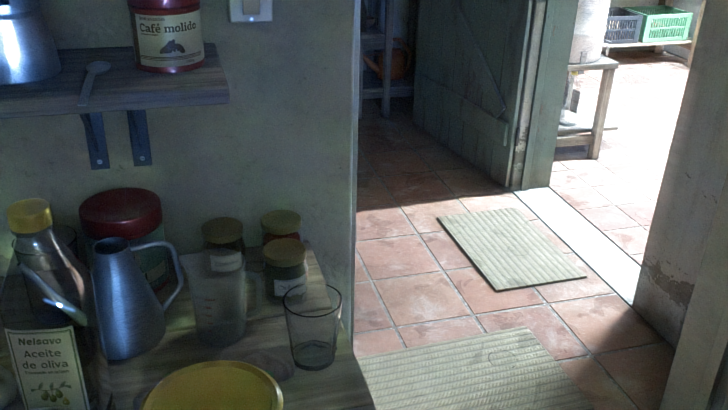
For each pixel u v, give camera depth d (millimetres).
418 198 3198
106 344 874
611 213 3111
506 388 2069
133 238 962
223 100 815
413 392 2044
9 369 867
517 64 3035
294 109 1069
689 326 1819
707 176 2053
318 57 1042
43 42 805
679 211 2184
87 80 791
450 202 3171
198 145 1052
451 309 2436
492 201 3190
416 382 2083
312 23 1017
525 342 2264
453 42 3482
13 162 991
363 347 2240
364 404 831
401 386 2066
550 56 3026
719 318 1711
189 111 1026
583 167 3556
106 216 959
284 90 1051
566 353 2237
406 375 2109
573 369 2169
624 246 2852
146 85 806
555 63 3048
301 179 1125
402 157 3616
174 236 1109
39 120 975
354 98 1134
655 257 2319
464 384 2080
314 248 1190
